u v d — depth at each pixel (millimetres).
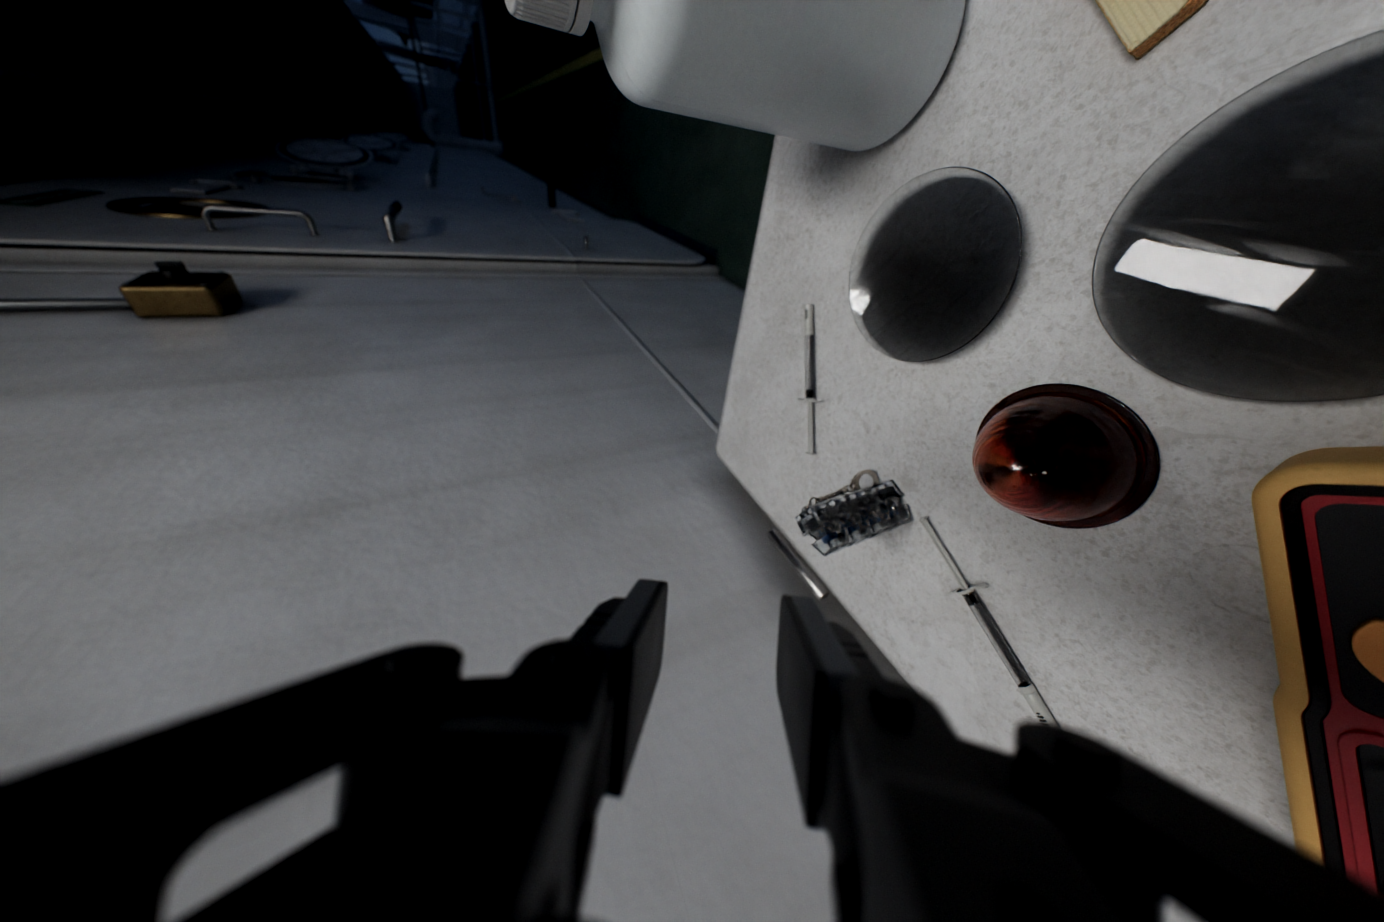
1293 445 136
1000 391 212
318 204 1442
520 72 4338
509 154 6098
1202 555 158
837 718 55
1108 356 173
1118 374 171
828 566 351
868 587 314
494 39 5636
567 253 1298
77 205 1036
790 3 160
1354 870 121
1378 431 123
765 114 201
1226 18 135
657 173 1839
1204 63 140
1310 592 120
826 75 187
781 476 390
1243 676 154
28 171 1260
